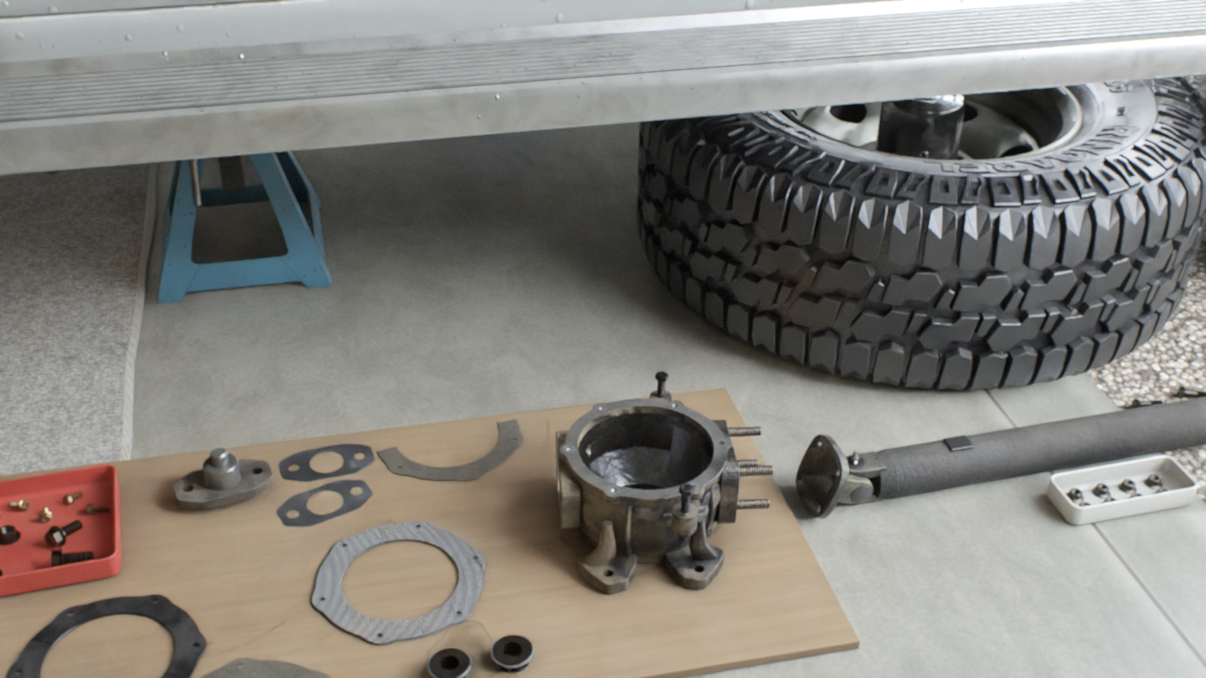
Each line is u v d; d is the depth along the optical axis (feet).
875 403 5.901
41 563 4.887
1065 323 5.703
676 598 4.825
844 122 6.907
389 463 5.418
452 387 5.951
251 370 6.035
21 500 5.173
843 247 5.566
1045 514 5.303
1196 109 6.279
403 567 4.928
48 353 6.098
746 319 6.020
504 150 7.949
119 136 4.337
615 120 4.726
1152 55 5.078
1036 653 4.689
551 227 7.178
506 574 4.909
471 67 4.726
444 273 6.764
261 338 6.251
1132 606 4.887
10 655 4.534
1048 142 6.484
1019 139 6.685
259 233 7.074
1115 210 5.517
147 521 5.108
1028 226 5.466
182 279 6.481
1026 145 6.622
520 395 5.909
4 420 5.679
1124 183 5.623
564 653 4.594
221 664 4.521
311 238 6.612
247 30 4.766
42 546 4.962
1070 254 5.504
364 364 6.088
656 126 6.237
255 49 4.771
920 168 5.686
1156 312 6.079
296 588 4.827
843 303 5.749
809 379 6.045
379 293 6.596
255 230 7.100
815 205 5.560
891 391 5.978
